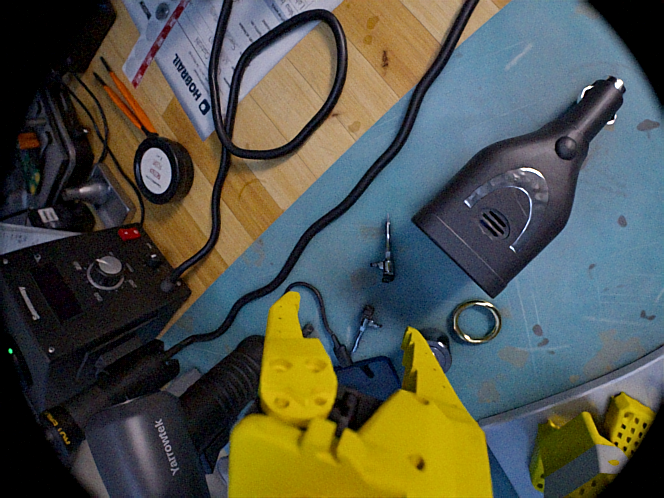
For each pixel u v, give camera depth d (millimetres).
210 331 311
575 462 144
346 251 237
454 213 158
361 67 202
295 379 77
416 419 74
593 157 168
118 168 297
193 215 283
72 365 209
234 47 227
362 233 229
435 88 188
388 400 79
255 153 231
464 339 219
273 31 207
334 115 216
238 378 237
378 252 229
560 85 164
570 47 156
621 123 157
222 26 219
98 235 260
